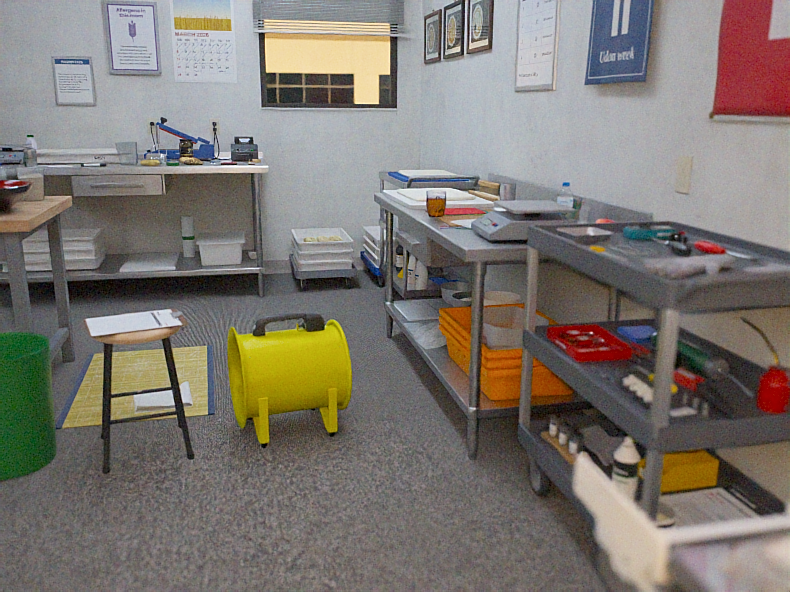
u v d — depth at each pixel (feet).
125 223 16.930
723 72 6.723
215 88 16.634
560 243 6.538
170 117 16.577
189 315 14.283
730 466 6.855
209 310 14.644
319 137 17.412
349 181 17.830
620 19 8.325
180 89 16.477
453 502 7.566
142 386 10.597
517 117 11.740
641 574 2.935
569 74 9.866
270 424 9.398
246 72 16.694
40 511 7.345
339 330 9.014
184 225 16.385
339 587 6.213
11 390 7.750
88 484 7.876
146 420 9.478
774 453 6.368
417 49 17.406
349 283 16.331
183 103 16.564
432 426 9.371
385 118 17.643
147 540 6.867
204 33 16.288
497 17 12.395
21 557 6.595
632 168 8.417
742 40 6.448
